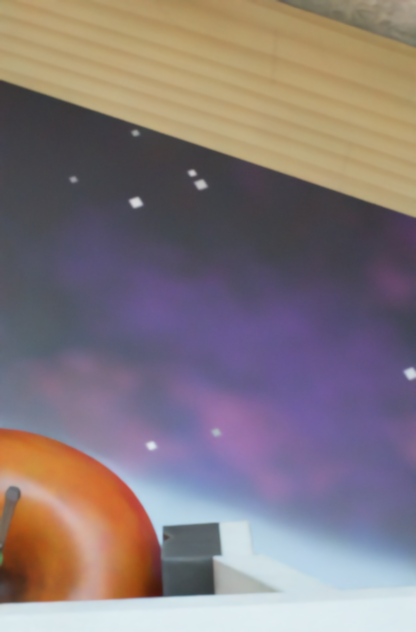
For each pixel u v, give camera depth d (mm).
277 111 295
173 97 293
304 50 305
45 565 183
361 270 276
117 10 303
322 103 299
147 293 265
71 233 269
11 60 291
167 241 272
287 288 271
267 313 267
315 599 139
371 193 288
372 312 271
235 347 262
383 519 249
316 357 264
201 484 247
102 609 138
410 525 250
